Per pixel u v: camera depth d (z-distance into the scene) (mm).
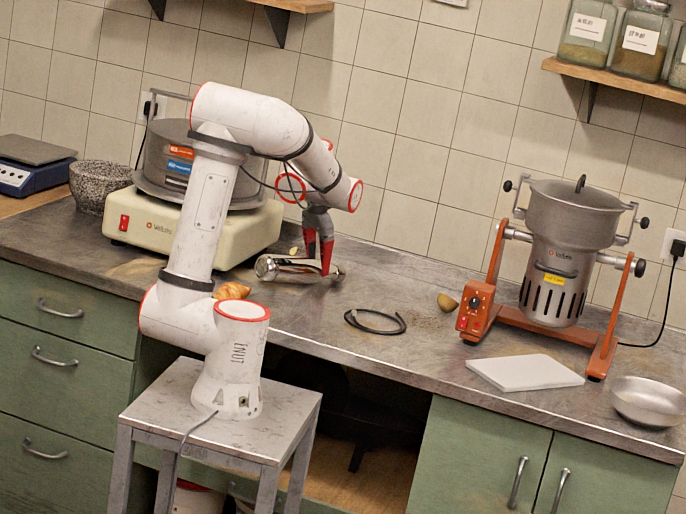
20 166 3229
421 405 3298
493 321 2922
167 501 2704
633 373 2818
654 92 2683
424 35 3043
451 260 3169
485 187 3091
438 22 3023
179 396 2428
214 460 2277
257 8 3164
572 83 2956
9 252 2819
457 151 3091
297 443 2417
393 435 2924
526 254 3101
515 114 3020
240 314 2344
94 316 2816
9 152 3261
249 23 3181
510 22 2966
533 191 2722
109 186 3122
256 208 3050
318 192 2628
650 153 2938
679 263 2981
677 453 2429
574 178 3013
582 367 2791
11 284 2870
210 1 3200
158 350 2934
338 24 3106
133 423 2291
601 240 2696
